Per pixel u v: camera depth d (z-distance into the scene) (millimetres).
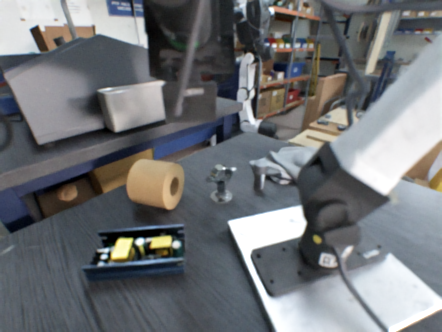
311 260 275
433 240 342
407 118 166
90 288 278
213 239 353
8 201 386
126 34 1967
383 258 291
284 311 238
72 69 412
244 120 2318
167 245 302
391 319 227
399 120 168
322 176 214
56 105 415
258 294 262
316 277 263
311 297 251
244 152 632
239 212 409
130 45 474
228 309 257
